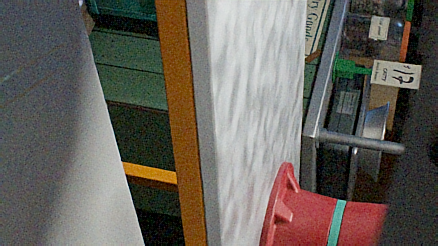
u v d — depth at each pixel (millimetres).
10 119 330
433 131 87
